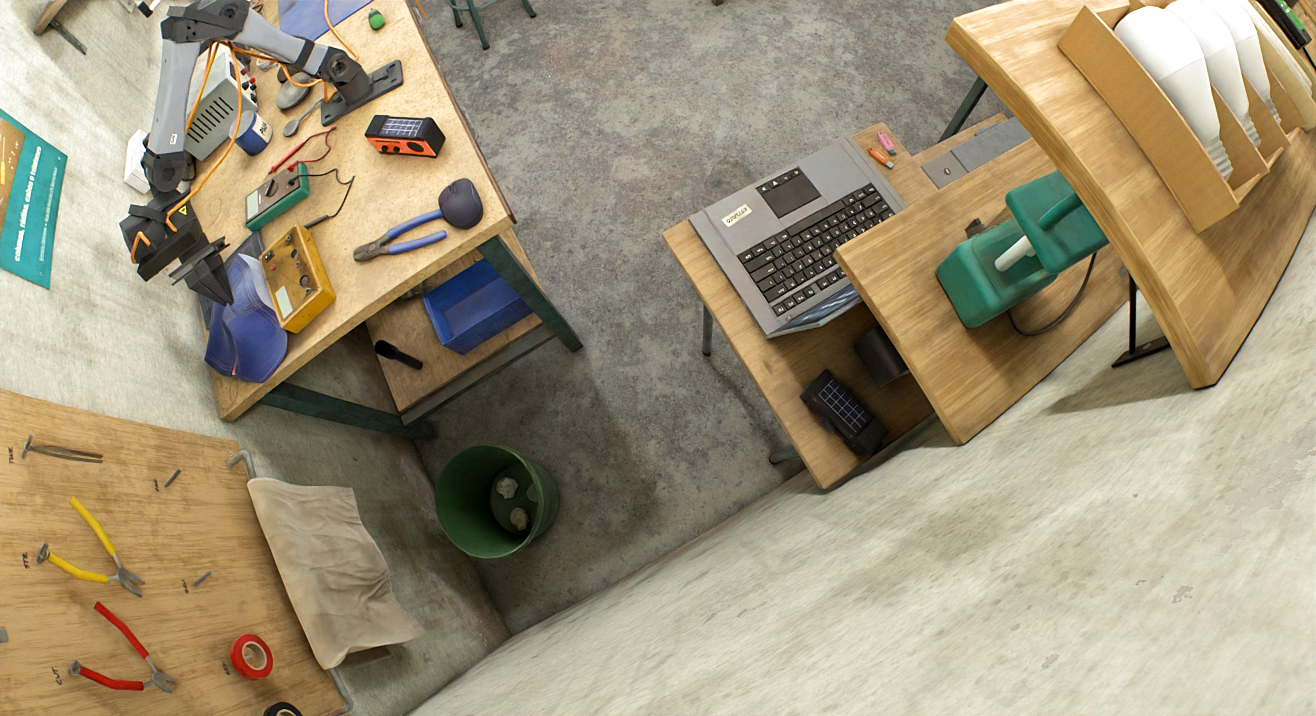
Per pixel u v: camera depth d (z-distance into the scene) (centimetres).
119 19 61.6
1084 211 37.5
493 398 156.2
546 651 79.8
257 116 80.8
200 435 64.7
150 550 44.4
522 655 88.7
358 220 79.9
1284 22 26.2
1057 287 55.0
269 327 74.8
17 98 32.0
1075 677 11.7
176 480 55.2
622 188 170.4
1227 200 18.1
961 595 22.4
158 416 57.9
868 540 42.3
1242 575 9.1
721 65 181.5
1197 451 16.6
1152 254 21.0
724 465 150.0
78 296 46.2
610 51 184.8
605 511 148.1
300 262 74.0
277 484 71.7
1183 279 20.7
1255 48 19.0
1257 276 20.6
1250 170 19.5
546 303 120.1
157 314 65.2
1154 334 35.2
